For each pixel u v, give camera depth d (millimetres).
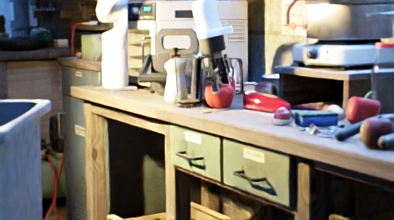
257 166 1814
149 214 3248
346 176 1558
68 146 3461
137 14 2717
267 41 2835
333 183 1676
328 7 1984
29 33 4855
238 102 2290
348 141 1577
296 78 2182
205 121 1973
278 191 1743
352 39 1973
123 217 3187
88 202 2931
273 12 2786
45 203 4226
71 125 3401
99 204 2912
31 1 5359
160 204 3270
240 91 2305
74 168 3410
